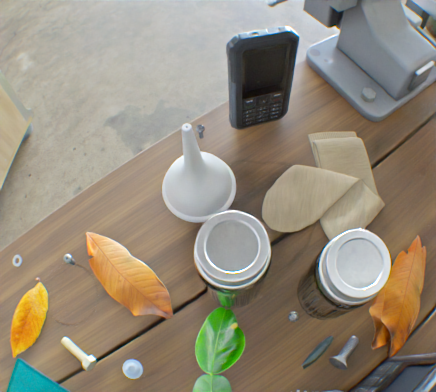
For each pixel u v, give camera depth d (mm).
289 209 356
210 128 399
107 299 331
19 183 1301
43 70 1540
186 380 301
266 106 364
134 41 1566
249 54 293
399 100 393
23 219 1240
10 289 336
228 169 341
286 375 299
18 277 341
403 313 300
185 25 1592
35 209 1254
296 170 367
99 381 300
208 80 1444
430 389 169
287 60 309
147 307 321
